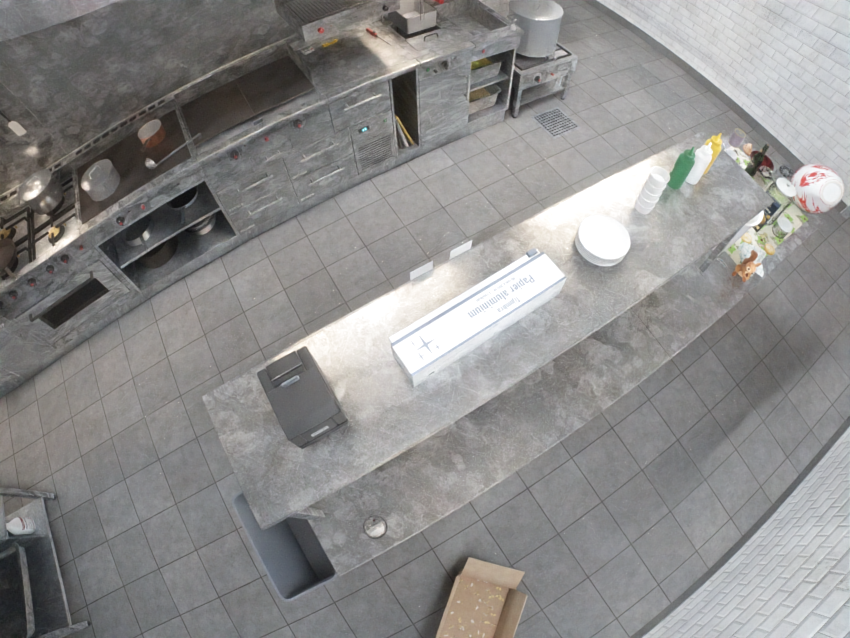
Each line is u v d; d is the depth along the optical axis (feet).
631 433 8.278
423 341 3.757
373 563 7.443
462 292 4.269
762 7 9.639
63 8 3.592
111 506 7.733
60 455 8.136
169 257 9.409
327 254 10.045
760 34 10.042
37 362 8.481
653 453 8.095
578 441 8.260
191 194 9.041
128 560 7.290
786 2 9.159
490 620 6.966
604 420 8.405
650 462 8.028
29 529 6.872
